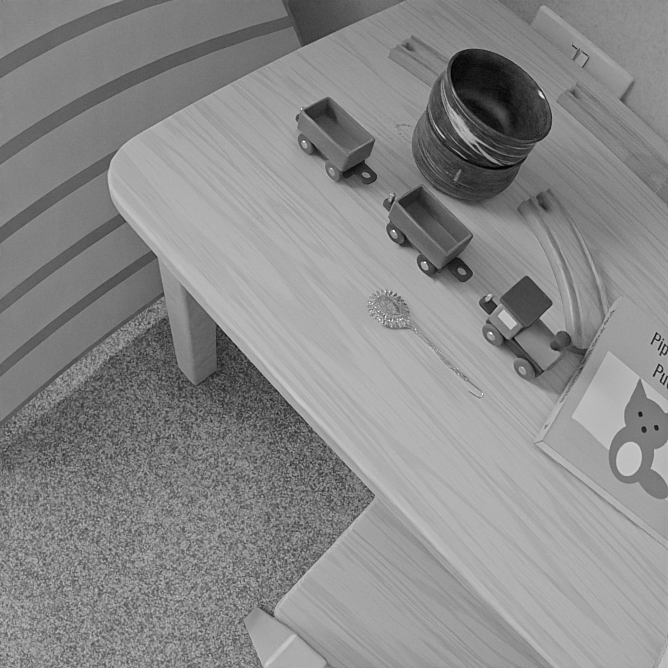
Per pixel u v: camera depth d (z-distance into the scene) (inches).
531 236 20.86
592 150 23.25
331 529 34.43
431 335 18.68
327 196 19.96
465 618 23.49
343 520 34.74
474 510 16.84
